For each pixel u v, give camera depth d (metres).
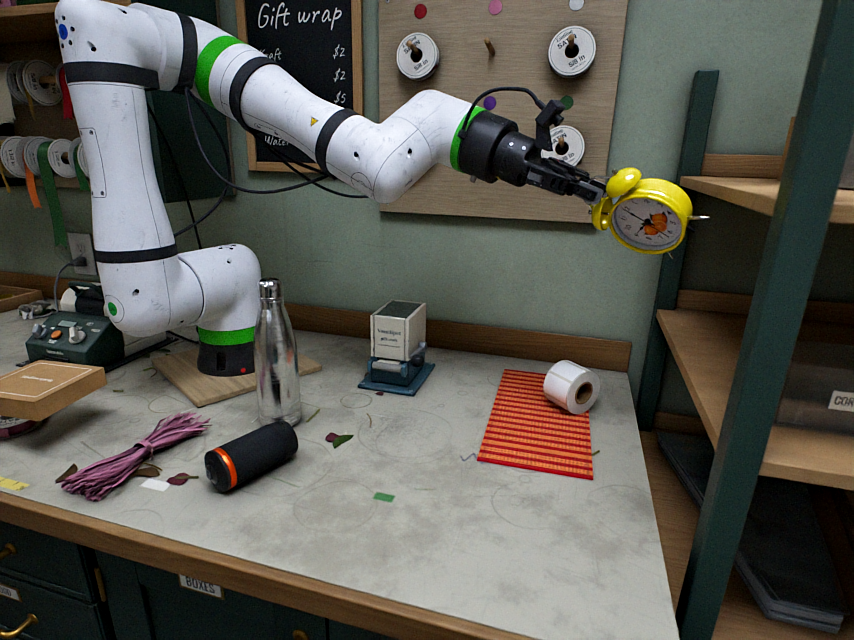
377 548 0.615
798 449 0.545
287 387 0.840
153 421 0.887
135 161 0.797
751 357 0.493
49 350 1.068
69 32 0.720
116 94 0.756
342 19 1.071
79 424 0.872
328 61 1.107
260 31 1.129
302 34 1.105
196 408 0.934
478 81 1.024
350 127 0.777
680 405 1.124
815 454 0.536
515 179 0.782
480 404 0.971
